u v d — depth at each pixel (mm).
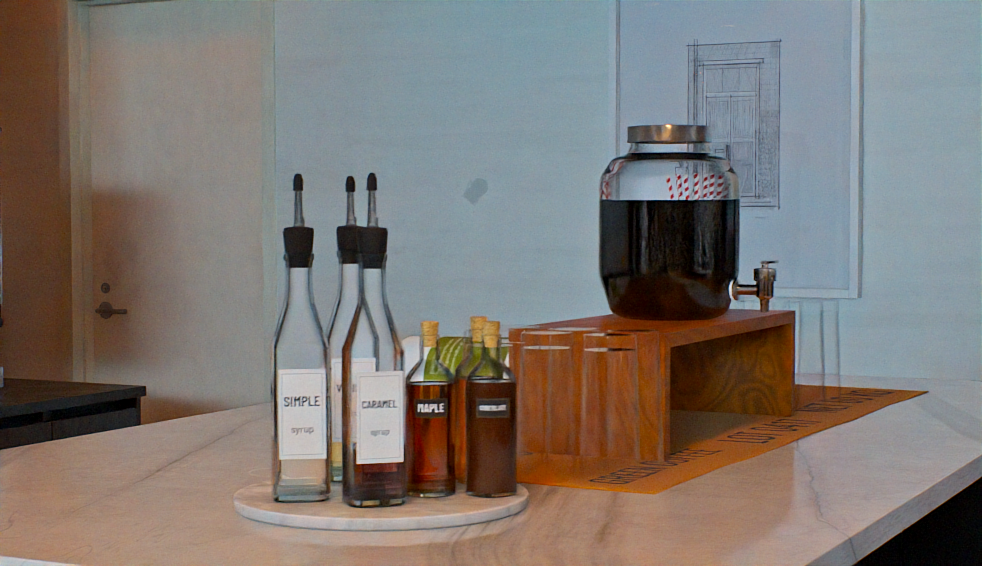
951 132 4947
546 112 5534
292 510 1662
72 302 6460
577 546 1547
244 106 6186
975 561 2953
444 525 1635
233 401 6270
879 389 2869
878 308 5069
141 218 6423
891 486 1877
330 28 5893
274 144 6010
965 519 2957
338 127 5897
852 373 5114
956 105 4937
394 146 5799
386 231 1683
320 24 5911
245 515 1691
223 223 6253
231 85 6208
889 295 5052
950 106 4945
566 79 5496
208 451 2161
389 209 5820
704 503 1771
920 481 1911
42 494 1836
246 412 2576
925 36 4968
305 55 5945
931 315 4998
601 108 5445
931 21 4958
